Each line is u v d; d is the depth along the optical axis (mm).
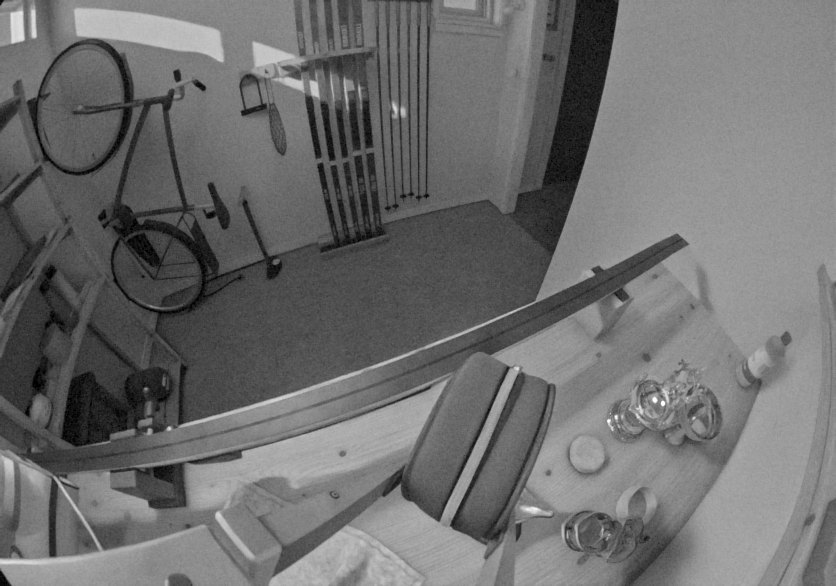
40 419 228
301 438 361
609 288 417
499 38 1483
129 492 181
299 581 217
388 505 307
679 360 442
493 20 1417
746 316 456
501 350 350
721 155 422
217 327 1500
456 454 115
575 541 252
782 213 307
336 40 1174
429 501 115
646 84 531
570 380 431
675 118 501
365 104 1418
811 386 166
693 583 110
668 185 604
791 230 293
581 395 412
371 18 1151
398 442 368
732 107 338
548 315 384
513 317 382
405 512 302
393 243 2043
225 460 265
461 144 2007
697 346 461
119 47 520
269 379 1308
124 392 938
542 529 279
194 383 1232
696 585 104
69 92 432
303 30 1014
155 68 753
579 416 388
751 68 237
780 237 327
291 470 326
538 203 2494
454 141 1966
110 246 1063
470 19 1385
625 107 630
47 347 353
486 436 119
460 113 1820
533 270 1886
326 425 299
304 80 1193
